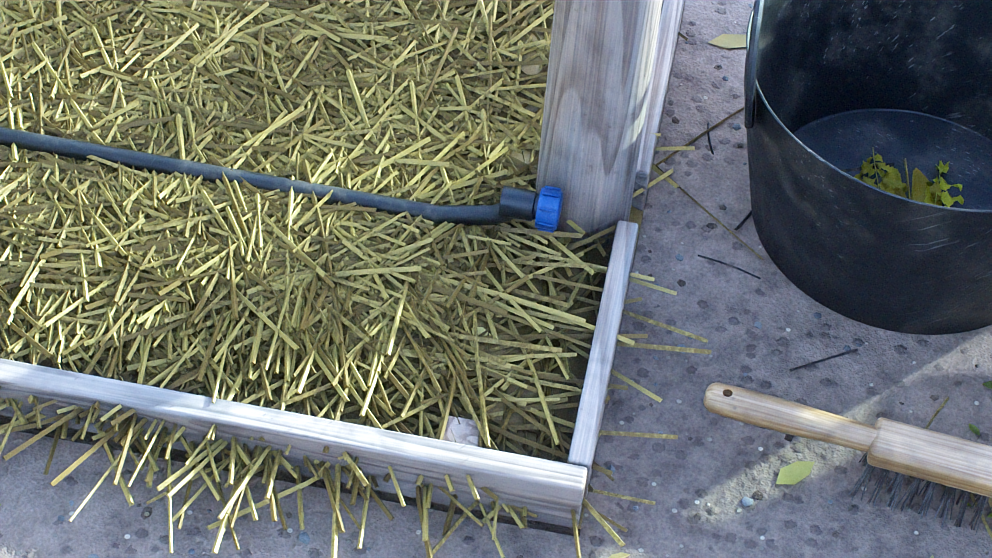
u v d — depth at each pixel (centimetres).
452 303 171.0
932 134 194.5
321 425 162.2
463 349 168.2
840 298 178.2
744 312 179.9
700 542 164.8
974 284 172.4
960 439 164.9
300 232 173.6
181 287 170.3
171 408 162.4
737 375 175.5
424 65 187.8
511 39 190.7
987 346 179.0
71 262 171.1
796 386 175.1
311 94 184.2
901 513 167.6
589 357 168.0
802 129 194.0
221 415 162.2
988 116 193.4
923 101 195.3
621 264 174.2
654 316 179.0
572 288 174.6
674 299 180.3
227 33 188.7
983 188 190.5
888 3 189.1
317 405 166.0
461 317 170.1
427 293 171.1
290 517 163.9
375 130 181.8
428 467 161.3
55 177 176.5
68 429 166.3
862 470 170.1
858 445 164.7
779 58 186.2
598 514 161.7
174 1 191.0
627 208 179.0
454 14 192.3
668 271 182.3
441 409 165.1
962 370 177.3
